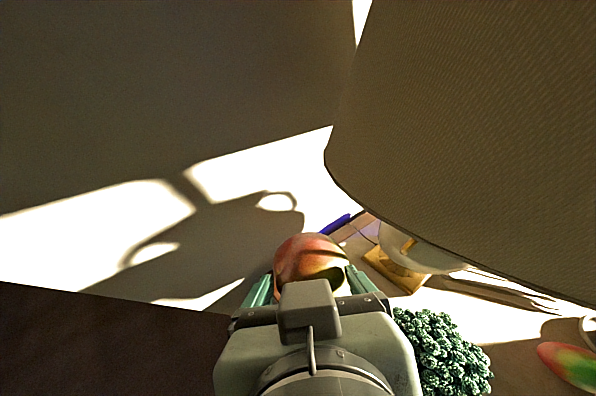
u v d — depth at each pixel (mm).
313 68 207
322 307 91
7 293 1001
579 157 50
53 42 107
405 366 80
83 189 159
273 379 71
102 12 110
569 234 59
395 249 290
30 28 101
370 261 433
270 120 218
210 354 716
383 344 84
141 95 142
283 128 236
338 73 230
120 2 111
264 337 96
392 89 84
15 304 946
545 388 267
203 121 178
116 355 737
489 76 56
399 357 81
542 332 319
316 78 217
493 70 55
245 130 208
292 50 183
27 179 136
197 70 152
